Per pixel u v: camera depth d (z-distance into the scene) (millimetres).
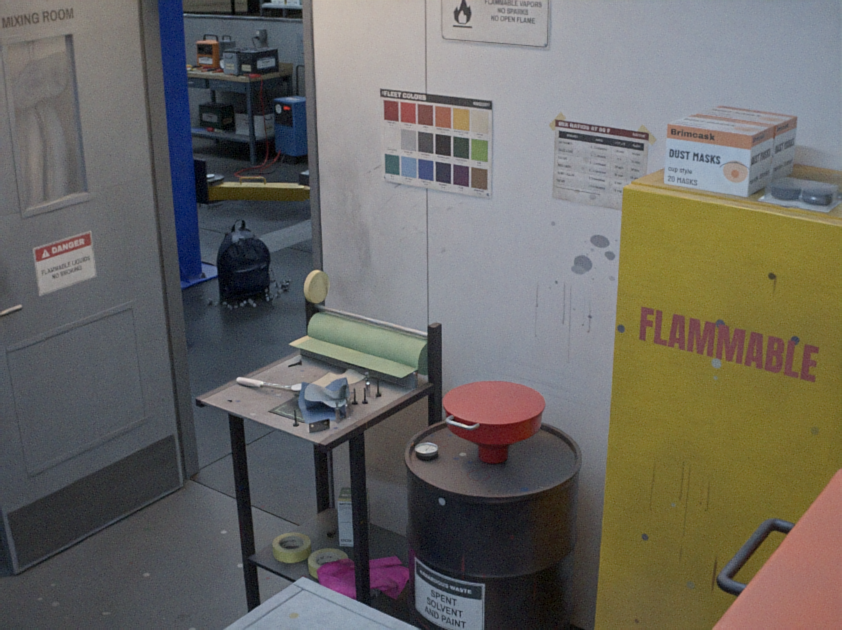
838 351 2165
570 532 2964
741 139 2211
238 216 8354
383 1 3124
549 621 3002
